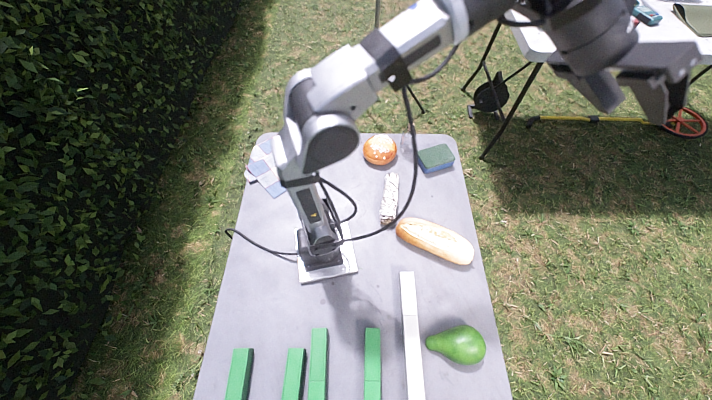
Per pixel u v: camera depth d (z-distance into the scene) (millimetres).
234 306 608
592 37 264
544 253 1453
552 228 1525
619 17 256
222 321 593
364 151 788
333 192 755
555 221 1546
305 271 632
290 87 312
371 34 273
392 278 643
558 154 1784
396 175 746
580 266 1422
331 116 276
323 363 532
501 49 2330
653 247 1479
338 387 538
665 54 241
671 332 1275
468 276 648
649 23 1180
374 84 277
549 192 1640
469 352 524
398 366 557
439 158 778
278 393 532
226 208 1556
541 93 2070
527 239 1491
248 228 700
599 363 1209
